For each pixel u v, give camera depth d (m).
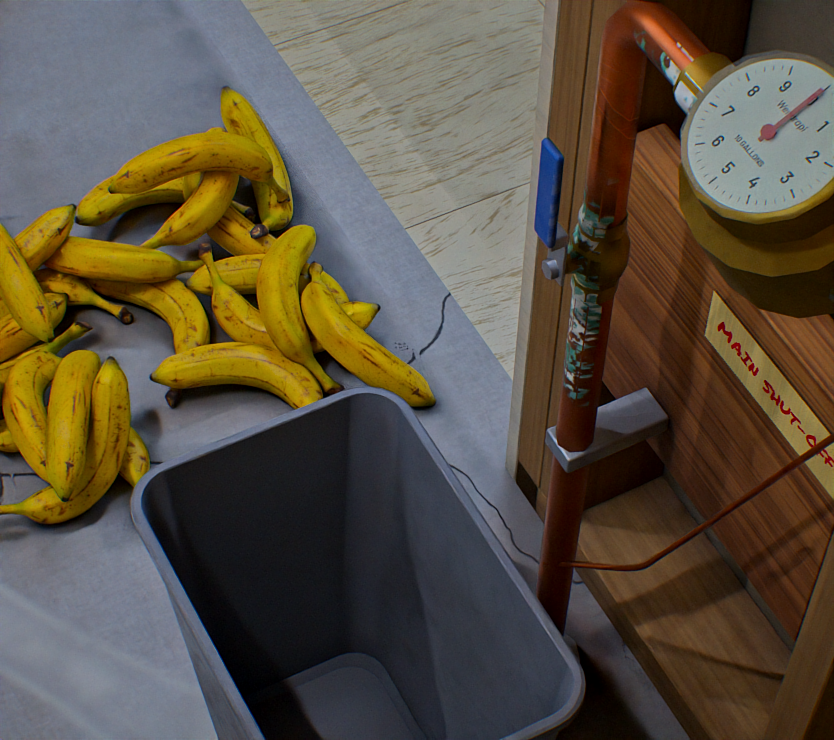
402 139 1.965
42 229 1.757
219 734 1.483
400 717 1.542
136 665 1.571
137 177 1.771
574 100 1.308
